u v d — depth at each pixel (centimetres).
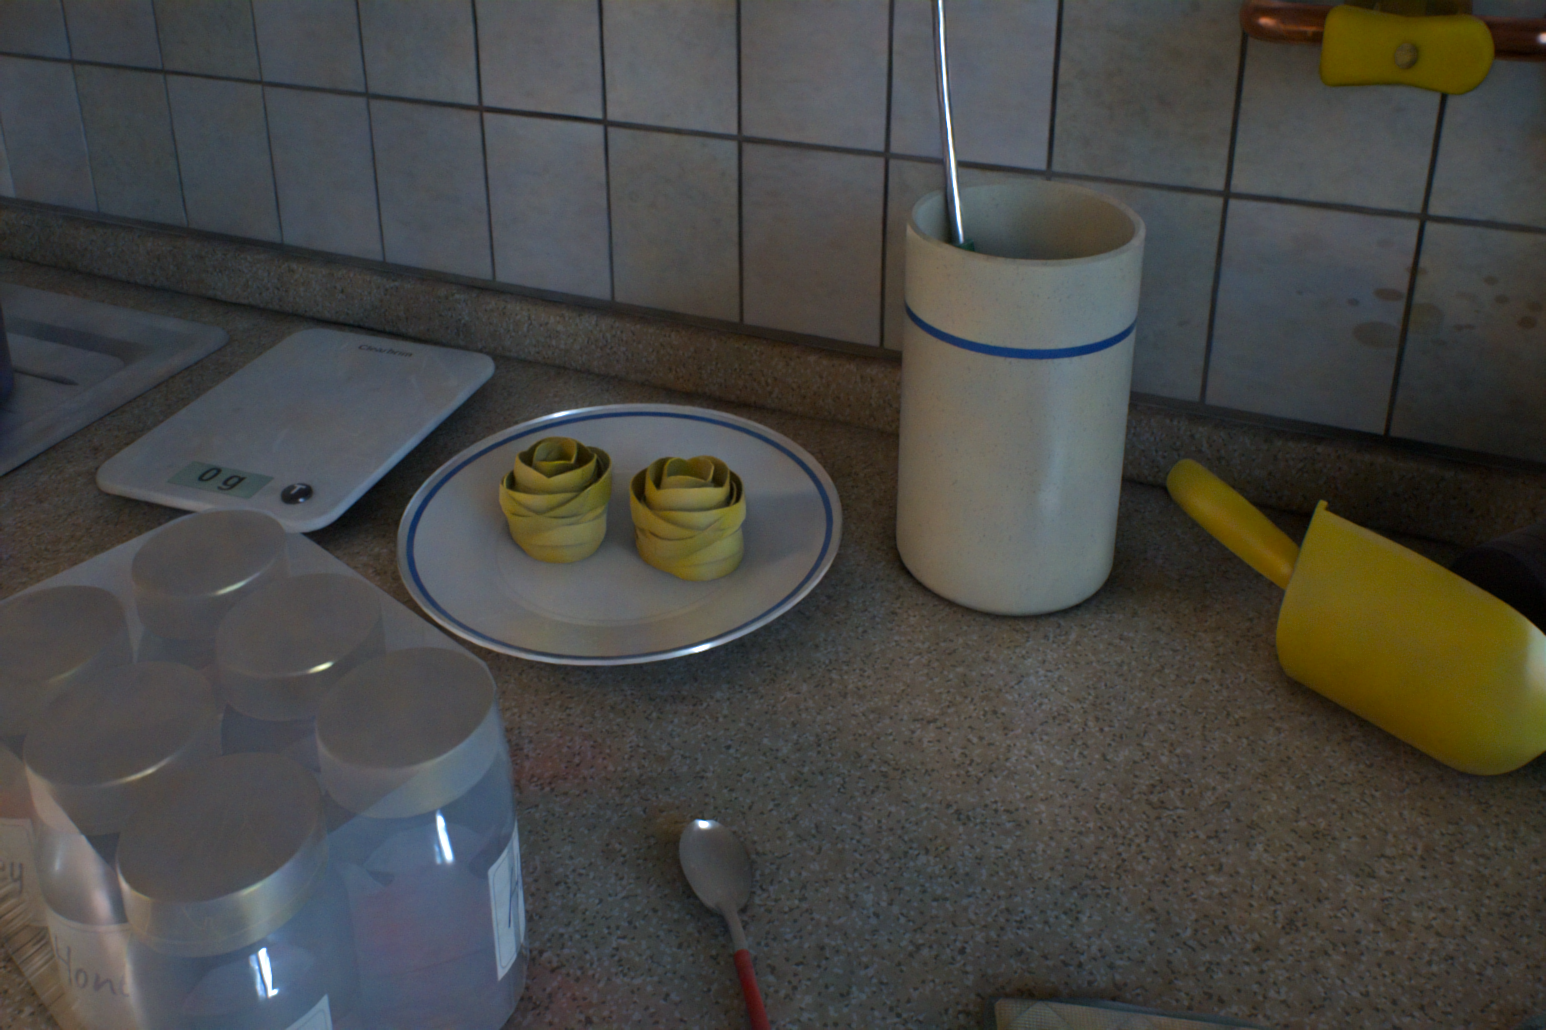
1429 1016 47.2
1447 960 49.2
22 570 73.3
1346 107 68.9
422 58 91.8
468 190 93.8
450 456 83.5
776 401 87.6
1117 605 68.6
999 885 52.7
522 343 94.8
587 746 60.1
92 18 103.5
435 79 91.9
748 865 53.0
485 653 66.1
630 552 72.2
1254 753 58.9
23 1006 48.6
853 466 81.5
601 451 74.7
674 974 49.3
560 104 88.4
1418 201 68.9
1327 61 61.0
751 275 86.6
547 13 86.7
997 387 63.4
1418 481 72.3
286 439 81.3
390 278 98.4
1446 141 67.5
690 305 89.2
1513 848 53.9
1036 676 63.8
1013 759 58.9
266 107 99.0
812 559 69.3
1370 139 68.9
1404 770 57.8
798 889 52.7
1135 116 73.4
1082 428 64.3
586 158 88.9
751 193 84.7
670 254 88.6
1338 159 69.9
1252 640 65.9
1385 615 57.0
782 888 52.8
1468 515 71.8
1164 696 62.4
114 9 102.2
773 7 80.1
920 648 65.8
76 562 73.9
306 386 87.6
